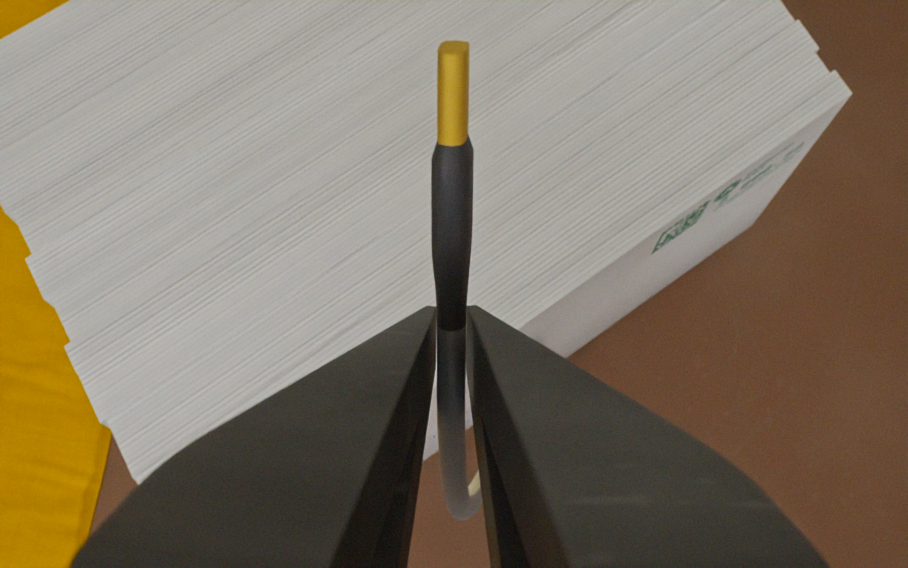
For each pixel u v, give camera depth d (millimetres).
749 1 319
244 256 298
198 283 296
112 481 389
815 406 391
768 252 408
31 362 401
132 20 320
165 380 290
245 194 305
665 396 393
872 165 416
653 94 312
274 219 302
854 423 389
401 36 318
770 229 410
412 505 128
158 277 298
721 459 90
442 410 140
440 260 126
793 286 404
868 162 417
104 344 292
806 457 386
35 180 305
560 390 109
